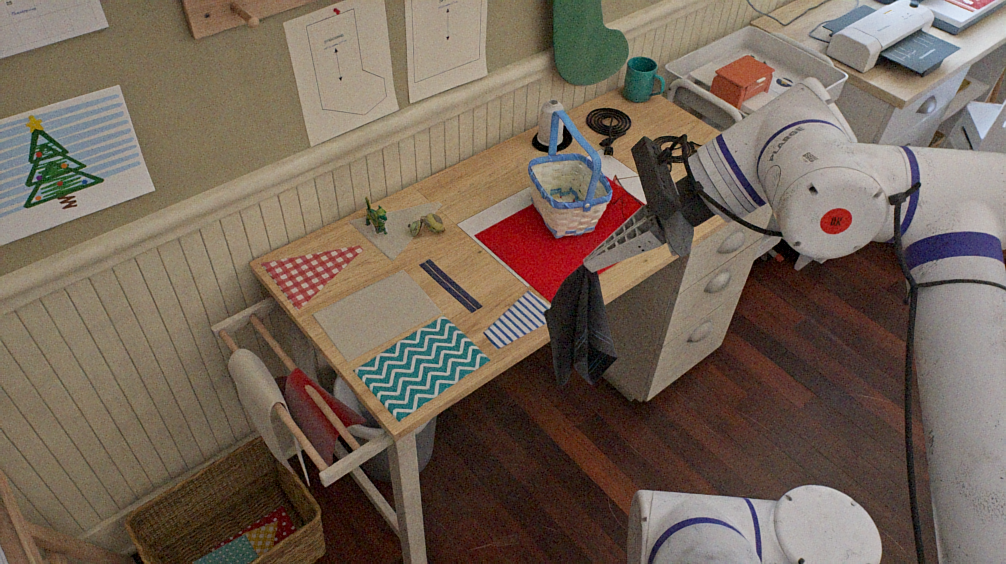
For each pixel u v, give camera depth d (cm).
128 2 120.2
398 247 170.3
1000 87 331.3
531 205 181.2
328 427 152.1
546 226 176.4
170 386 174.7
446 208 179.8
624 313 214.1
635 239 96.3
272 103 148.3
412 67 166.0
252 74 141.8
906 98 217.5
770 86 226.3
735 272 210.7
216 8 128.0
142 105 131.5
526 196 183.8
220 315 172.0
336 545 200.8
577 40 188.0
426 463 215.8
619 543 204.1
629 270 168.2
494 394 235.1
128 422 172.7
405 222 175.9
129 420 172.6
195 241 155.5
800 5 253.3
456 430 225.9
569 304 105.4
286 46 143.0
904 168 75.3
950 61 232.4
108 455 174.9
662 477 218.0
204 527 202.0
